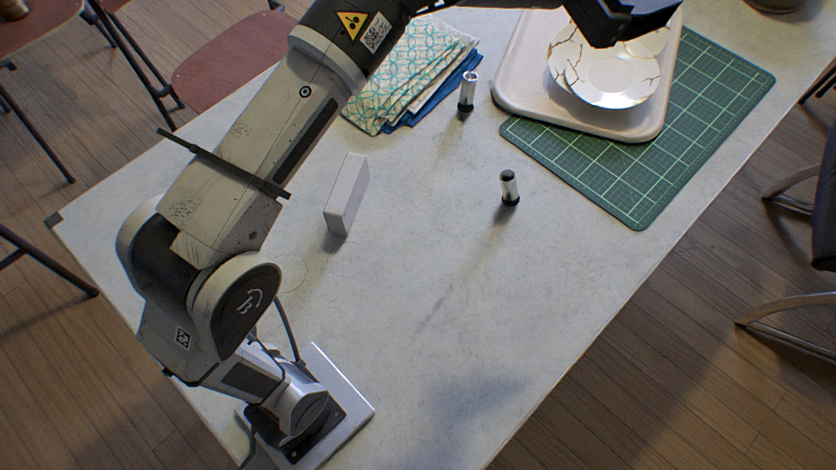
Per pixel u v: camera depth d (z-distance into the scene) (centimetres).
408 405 73.4
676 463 137.7
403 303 80.3
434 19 104.0
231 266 33.6
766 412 143.3
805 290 159.3
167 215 34.0
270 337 78.1
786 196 169.3
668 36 105.0
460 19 108.6
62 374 150.4
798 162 180.8
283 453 69.0
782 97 98.0
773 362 149.5
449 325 78.6
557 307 79.7
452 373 75.3
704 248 166.2
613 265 82.7
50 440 142.2
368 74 36.1
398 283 81.8
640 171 90.4
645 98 91.5
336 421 70.8
